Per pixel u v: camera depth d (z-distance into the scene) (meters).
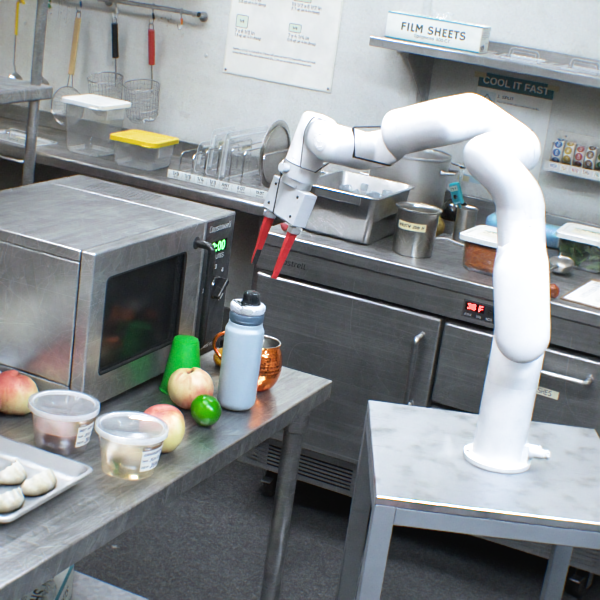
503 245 2.232
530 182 2.187
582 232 3.904
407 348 3.708
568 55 4.080
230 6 4.581
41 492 1.971
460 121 2.267
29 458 2.078
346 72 4.441
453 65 4.268
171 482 2.093
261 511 4.079
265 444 4.089
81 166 4.458
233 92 4.648
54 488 2.007
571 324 3.481
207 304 2.515
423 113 2.289
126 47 4.807
